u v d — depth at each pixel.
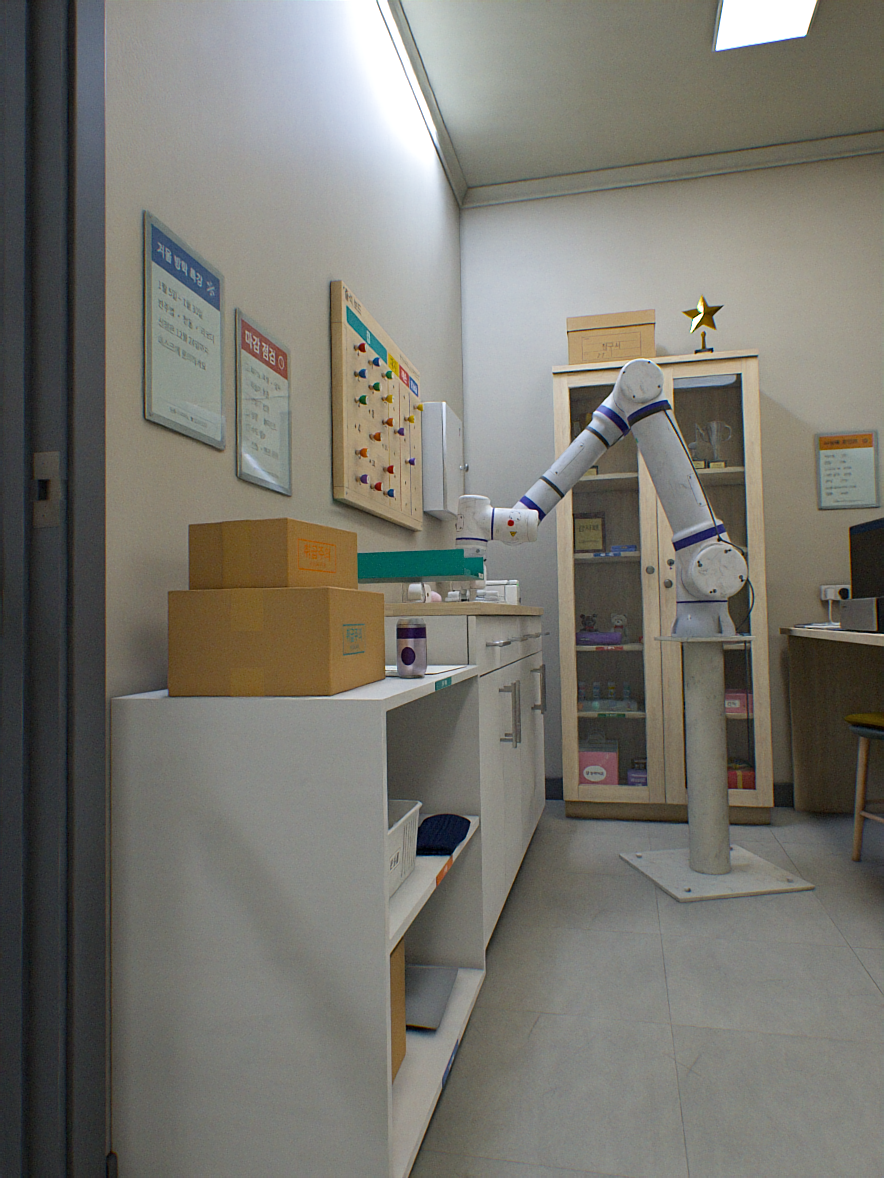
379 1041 0.989
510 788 2.166
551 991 1.704
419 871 1.300
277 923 1.024
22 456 1.004
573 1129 1.244
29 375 1.017
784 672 3.308
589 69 2.864
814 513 3.305
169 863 1.061
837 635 2.384
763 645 2.985
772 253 3.380
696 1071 1.395
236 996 1.033
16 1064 0.973
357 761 1.008
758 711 2.980
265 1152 1.016
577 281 3.559
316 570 1.163
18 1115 0.970
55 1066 0.975
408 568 1.779
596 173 3.515
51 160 1.025
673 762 3.040
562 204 3.587
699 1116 1.270
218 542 1.128
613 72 2.882
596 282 3.540
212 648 1.083
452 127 3.187
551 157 3.408
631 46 2.752
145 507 1.185
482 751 1.762
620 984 1.730
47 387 1.013
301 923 1.017
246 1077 1.026
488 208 3.662
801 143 3.325
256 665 1.072
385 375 2.280
